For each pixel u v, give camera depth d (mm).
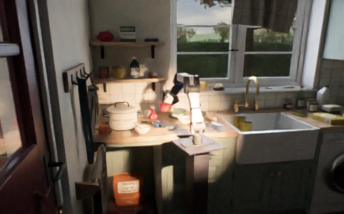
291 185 2139
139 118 2234
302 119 2198
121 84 2278
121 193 2366
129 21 2157
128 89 2300
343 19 2239
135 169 2491
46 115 912
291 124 2282
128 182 2382
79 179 1279
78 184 1160
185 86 1659
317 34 2484
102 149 1584
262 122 2444
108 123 1958
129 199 2386
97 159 1443
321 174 2162
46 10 871
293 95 2566
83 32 1699
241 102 2501
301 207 2215
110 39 2036
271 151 1965
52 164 905
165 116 2295
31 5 813
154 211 2330
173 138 1828
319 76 2557
